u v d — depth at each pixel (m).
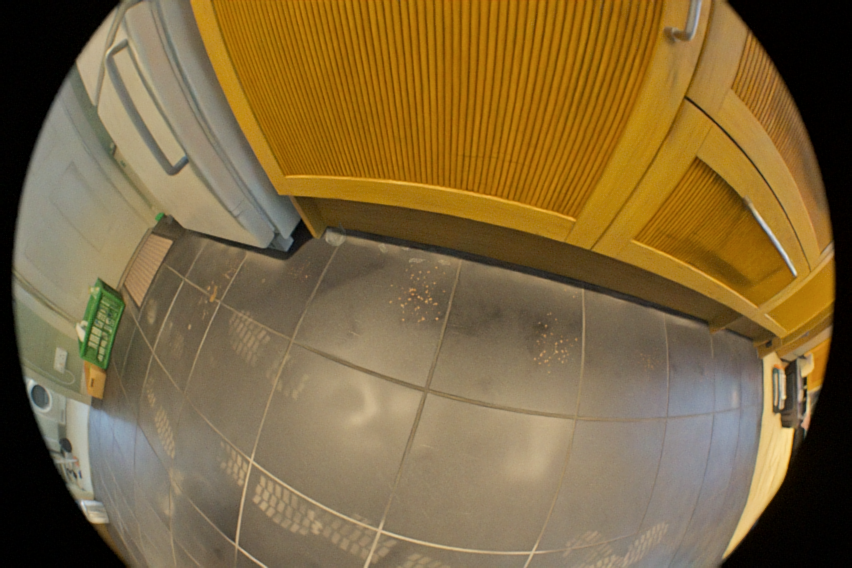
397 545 0.239
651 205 0.195
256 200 0.412
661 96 0.092
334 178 0.341
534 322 0.441
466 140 0.237
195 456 0.285
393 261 0.528
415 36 0.140
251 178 0.372
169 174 0.207
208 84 0.182
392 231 0.539
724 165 0.086
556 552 0.191
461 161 0.264
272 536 0.218
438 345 0.433
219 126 0.250
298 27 0.129
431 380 0.401
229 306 0.493
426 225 0.487
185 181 0.294
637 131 0.138
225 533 0.186
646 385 0.339
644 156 0.154
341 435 0.353
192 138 0.210
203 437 0.317
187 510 0.183
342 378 0.407
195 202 0.365
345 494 0.294
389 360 0.422
